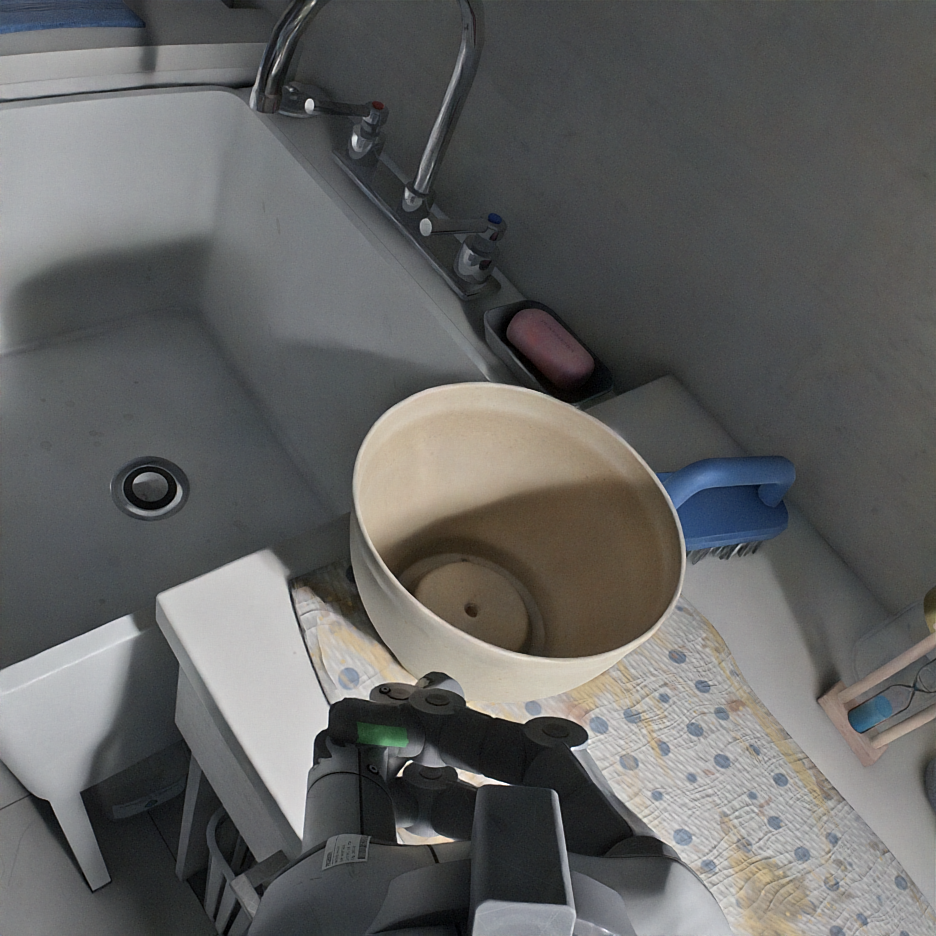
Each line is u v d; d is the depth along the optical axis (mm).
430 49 750
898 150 464
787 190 534
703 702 450
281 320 881
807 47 484
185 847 865
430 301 702
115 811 1020
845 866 409
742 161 552
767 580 543
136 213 866
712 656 466
